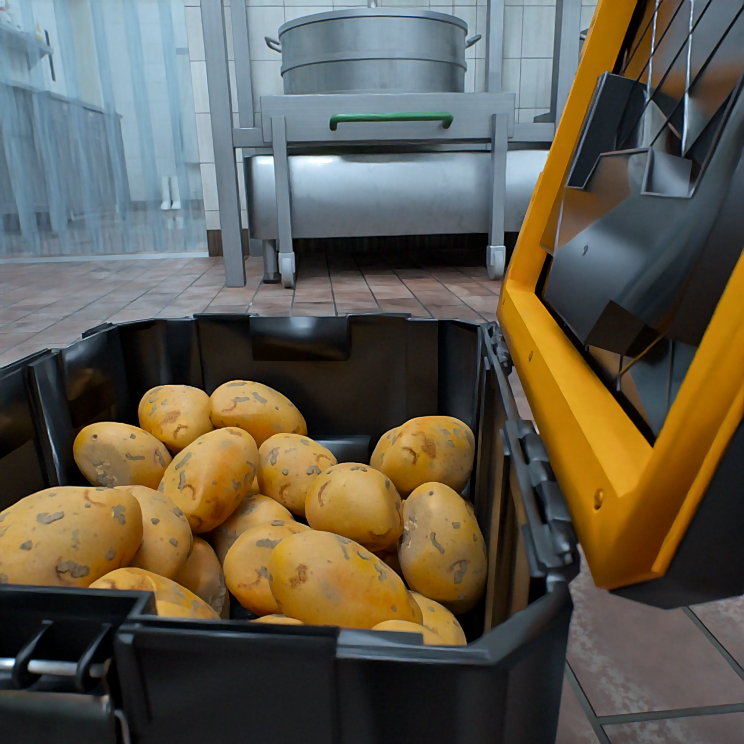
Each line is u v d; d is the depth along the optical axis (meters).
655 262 0.239
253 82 2.664
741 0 0.284
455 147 2.753
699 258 0.203
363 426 0.623
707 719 0.395
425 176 1.990
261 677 0.183
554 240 0.438
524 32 2.703
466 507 0.436
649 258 0.247
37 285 2.155
